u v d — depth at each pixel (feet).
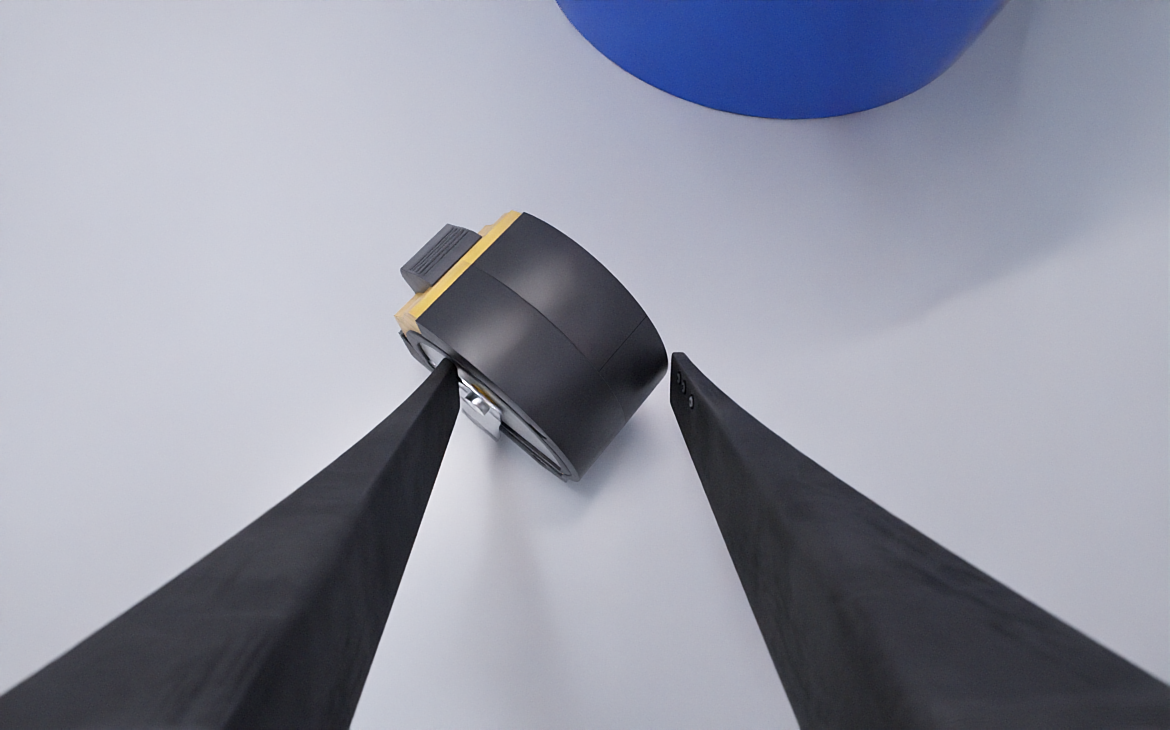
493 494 0.663
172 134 0.806
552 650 0.615
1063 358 0.731
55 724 0.174
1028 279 0.765
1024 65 0.878
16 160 0.788
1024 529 0.664
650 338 0.523
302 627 0.225
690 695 0.604
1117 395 0.717
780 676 0.288
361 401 0.694
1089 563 0.654
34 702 0.182
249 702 0.189
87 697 0.183
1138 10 0.918
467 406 0.619
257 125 0.814
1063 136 0.838
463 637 0.617
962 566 0.238
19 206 0.766
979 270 0.767
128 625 0.214
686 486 0.671
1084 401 0.714
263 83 0.837
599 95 0.843
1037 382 0.720
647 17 0.750
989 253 0.775
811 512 0.279
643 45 0.793
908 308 0.748
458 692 0.600
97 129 0.806
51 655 0.603
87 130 0.805
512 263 0.494
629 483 0.671
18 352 0.704
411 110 0.828
